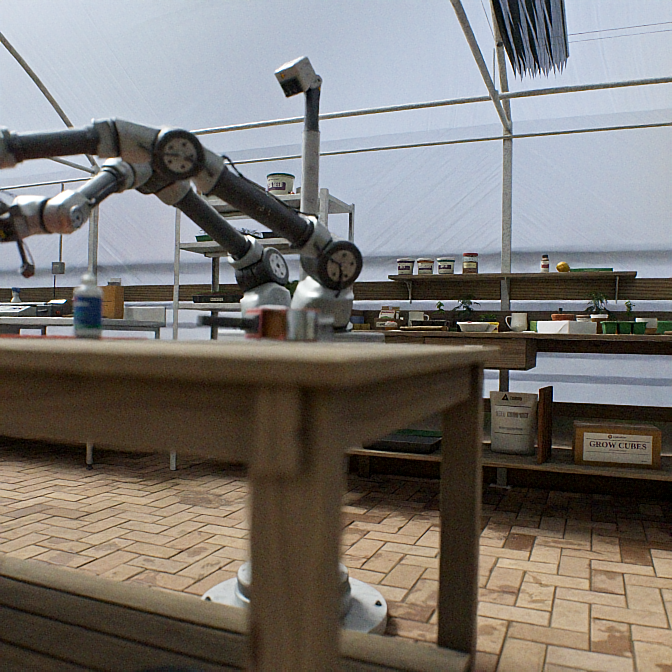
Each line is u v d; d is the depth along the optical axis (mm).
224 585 1918
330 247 1533
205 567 2196
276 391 474
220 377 479
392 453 3056
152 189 1659
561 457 3012
